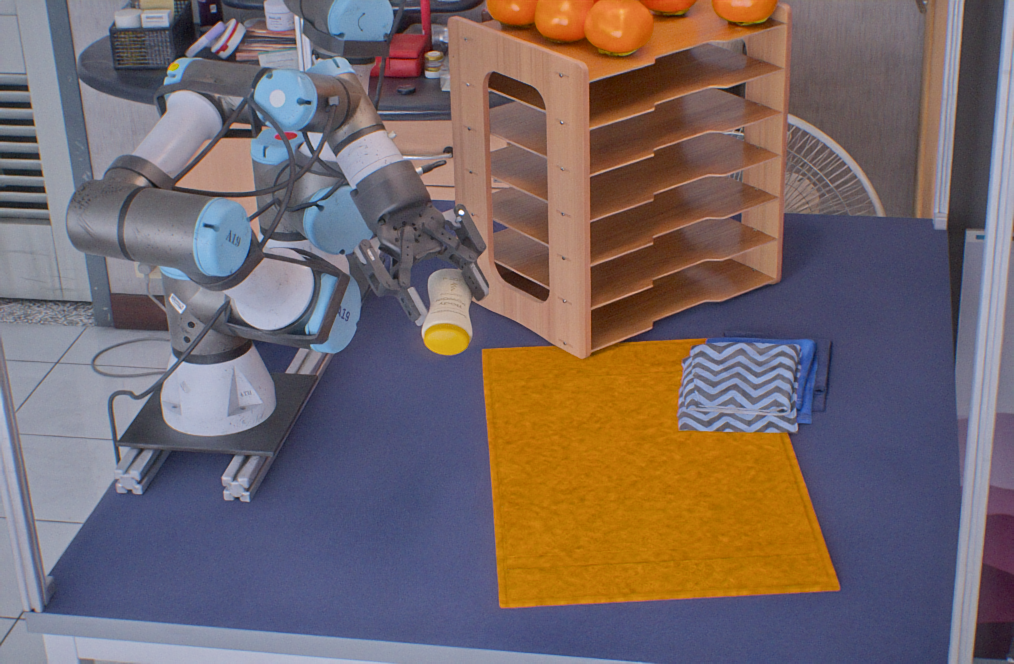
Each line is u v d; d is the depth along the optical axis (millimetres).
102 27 3866
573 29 2228
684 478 2048
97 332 4174
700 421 2148
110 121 3963
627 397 2213
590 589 1869
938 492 2010
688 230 2469
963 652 1701
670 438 2125
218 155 3901
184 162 1924
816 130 2823
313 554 1951
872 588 1859
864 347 2310
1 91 4082
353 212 2244
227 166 3909
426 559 1935
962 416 2835
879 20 3564
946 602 1833
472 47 2286
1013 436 2834
